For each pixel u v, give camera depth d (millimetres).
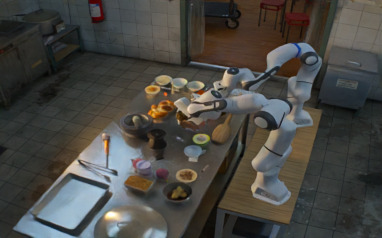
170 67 4723
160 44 4630
